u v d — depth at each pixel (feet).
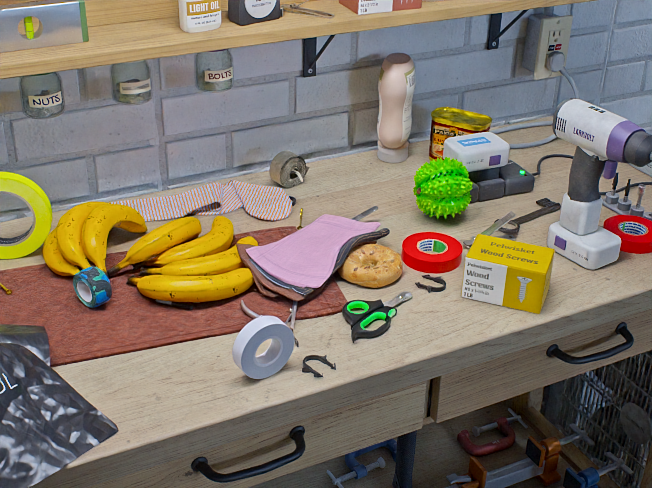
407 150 5.292
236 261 4.070
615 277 4.241
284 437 3.784
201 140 4.955
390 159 5.248
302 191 4.927
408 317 3.922
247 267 4.217
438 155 5.244
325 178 5.071
